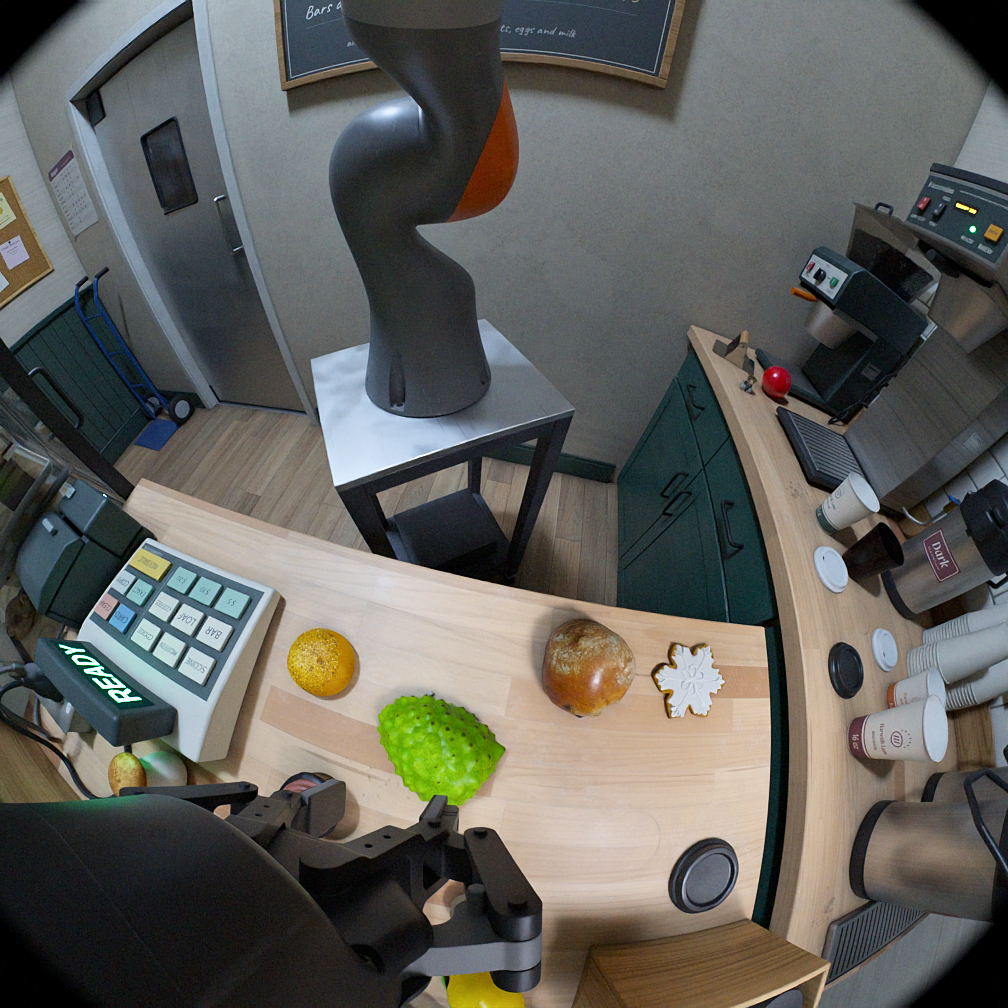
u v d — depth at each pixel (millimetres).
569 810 241
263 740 245
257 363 1481
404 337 427
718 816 227
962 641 212
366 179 246
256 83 381
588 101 457
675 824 227
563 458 1581
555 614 360
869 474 527
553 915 174
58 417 226
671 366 1062
